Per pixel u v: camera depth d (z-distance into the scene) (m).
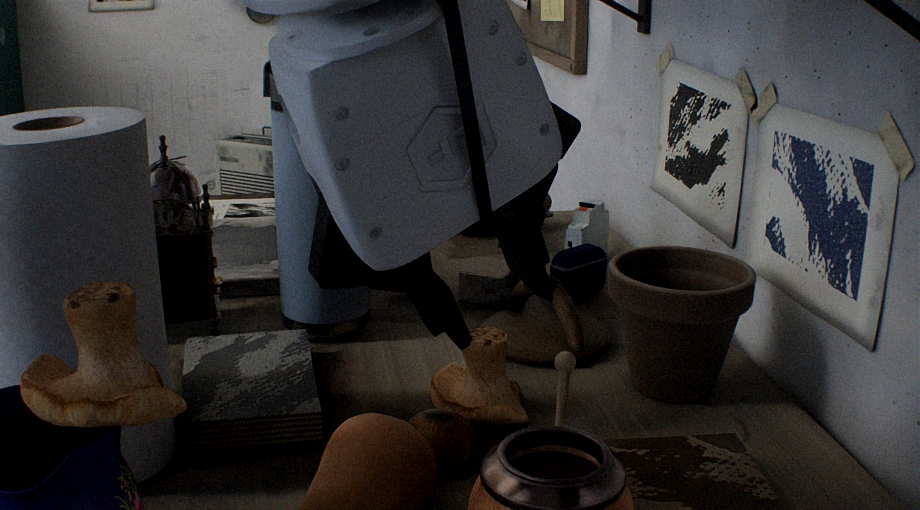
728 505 0.533
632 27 1.082
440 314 0.435
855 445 0.656
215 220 1.095
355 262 0.400
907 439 0.590
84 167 0.515
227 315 0.869
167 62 3.380
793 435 0.655
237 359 0.724
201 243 0.788
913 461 0.583
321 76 0.329
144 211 0.566
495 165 0.382
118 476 0.425
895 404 0.605
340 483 0.515
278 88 0.352
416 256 0.386
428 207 0.376
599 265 0.909
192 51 3.384
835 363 0.684
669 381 0.694
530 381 0.743
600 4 1.191
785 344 0.763
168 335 0.823
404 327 0.846
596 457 0.491
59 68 3.314
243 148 3.161
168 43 3.358
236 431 0.636
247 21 3.383
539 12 1.443
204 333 0.828
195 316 0.807
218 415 0.637
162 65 3.381
